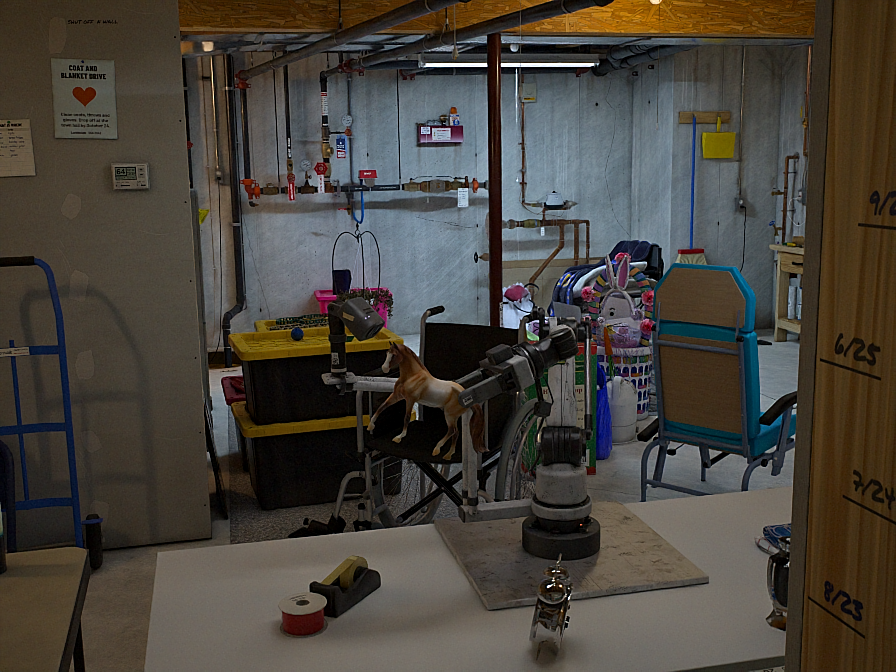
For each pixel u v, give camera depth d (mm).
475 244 8462
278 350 4191
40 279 3699
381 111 8076
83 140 3655
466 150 8305
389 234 8264
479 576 1902
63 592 1909
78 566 2030
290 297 8149
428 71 7971
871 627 512
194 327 3868
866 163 494
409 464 4004
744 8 5273
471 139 8299
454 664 1608
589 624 1734
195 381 3904
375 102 8052
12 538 2466
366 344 4312
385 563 2006
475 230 8441
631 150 8667
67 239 3699
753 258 8298
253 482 4525
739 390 3925
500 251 5203
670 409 4176
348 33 4517
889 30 472
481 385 1667
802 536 567
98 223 3716
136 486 3917
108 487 3891
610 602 1817
